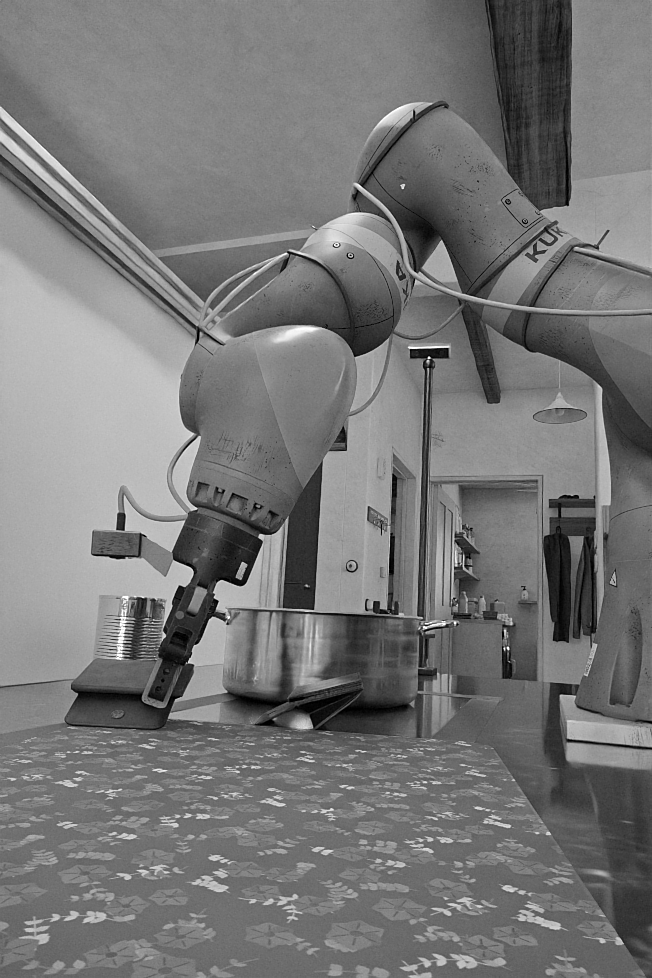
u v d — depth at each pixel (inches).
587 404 210.56
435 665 219.31
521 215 30.67
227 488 23.56
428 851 11.52
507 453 215.48
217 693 33.02
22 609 32.13
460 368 202.82
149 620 29.75
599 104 118.37
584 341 29.04
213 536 23.70
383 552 176.07
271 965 7.48
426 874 10.46
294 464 24.24
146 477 42.17
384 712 29.53
